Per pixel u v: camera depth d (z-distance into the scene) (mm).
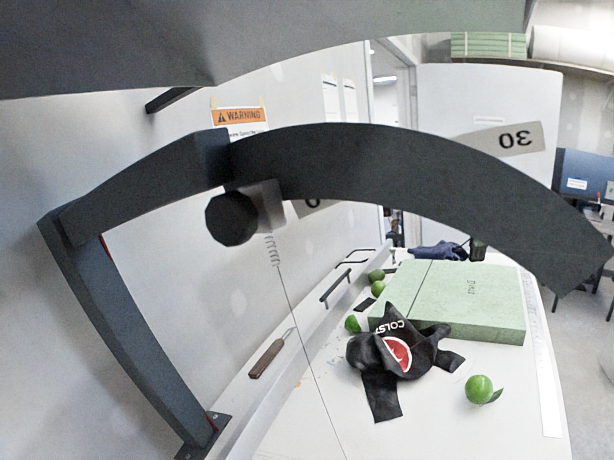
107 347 362
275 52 247
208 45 203
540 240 195
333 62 716
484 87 1585
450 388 633
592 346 2154
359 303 904
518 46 1403
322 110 779
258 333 785
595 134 2038
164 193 171
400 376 617
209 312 594
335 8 187
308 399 625
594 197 2106
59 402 282
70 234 201
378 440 547
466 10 189
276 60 263
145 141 304
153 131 308
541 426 554
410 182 183
